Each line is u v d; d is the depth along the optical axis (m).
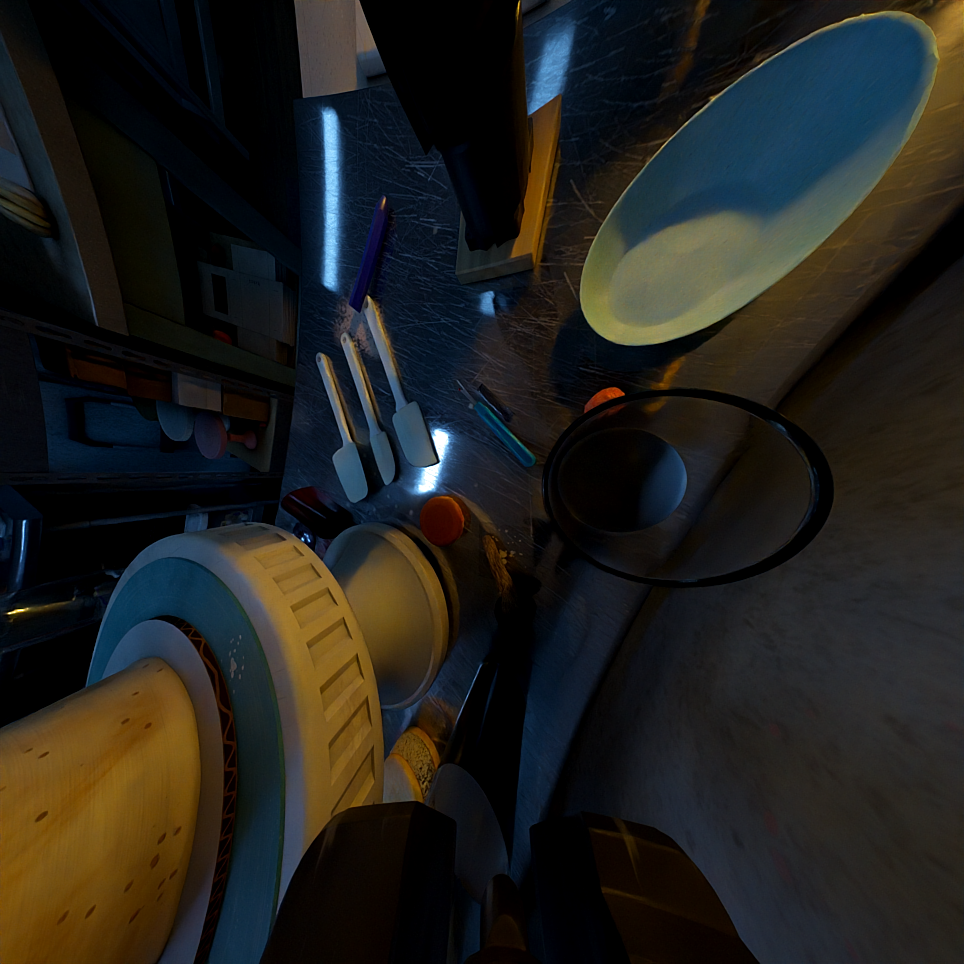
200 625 0.158
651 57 0.177
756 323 0.155
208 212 2.208
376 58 0.310
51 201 0.717
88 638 2.018
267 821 0.122
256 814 0.127
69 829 0.126
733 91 0.147
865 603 0.107
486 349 0.232
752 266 0.151
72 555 1.789
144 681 0.157
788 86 0.144
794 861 0.107
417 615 0.254
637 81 0.179
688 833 0.140
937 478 0.109
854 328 0.175
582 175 0.192
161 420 1.191
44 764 0.133
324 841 0.069
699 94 0.167
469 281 0.233
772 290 0.153
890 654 0.099
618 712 0.212
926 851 0.088
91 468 1.685
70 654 1.932
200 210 2.250
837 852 0.100
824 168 0.141
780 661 0.121
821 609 0.116
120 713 0.146
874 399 0.140
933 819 0.088
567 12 0.196
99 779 0.133
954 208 0.137
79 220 0.708
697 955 0.060
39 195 0.735
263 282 1.070
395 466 0.299
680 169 0.161
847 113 0.138
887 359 0.147
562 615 0.214
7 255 0.885
